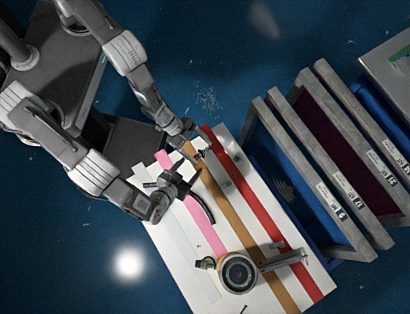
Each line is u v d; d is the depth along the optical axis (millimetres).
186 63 2326
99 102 2248
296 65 2322
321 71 1246
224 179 1279
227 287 1018
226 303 1164
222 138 1322
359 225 1243
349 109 1221
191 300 1167
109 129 1905
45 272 1967
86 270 1970
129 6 2446
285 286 1179
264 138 1422
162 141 1948
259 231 1228
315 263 1199
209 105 2245
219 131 1330
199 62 2329
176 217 1241
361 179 1343
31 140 912
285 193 1592
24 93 794
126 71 830
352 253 1150
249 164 1294
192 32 2390
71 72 979
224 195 1262
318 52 2348
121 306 1919
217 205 1252
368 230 1114
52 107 931
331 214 1126
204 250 1210
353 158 1310
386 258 1987
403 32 1414
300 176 1293
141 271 1968
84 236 2020
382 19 2420
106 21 828
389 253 1995
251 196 1261
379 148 1189
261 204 1253
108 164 731
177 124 1097
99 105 2243
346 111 1310
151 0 2459
